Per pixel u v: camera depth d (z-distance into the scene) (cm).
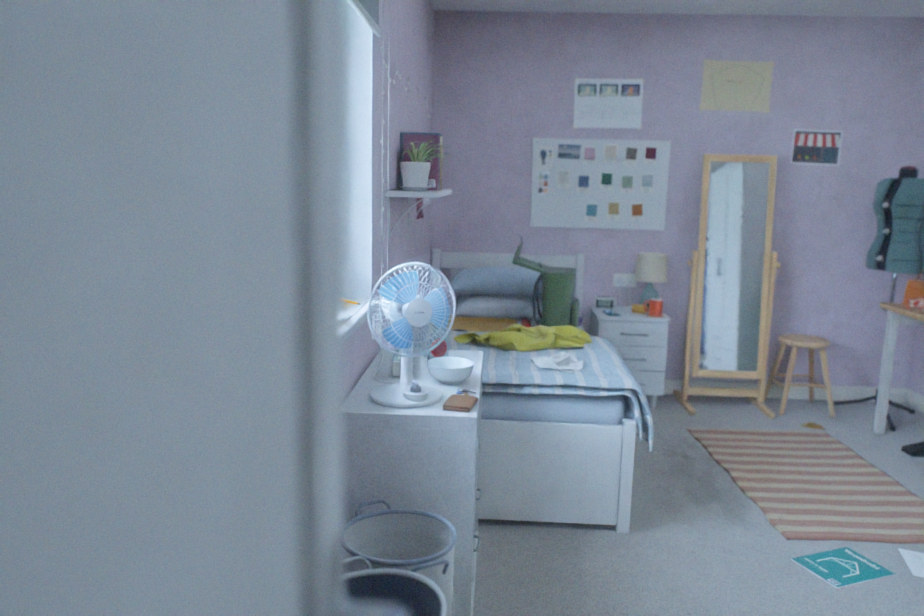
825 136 457.0
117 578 24.3
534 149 466.3
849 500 326.8
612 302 463.9
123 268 24.2
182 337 29.6
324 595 56.1
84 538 22.1
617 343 444.5
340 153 58.7
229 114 34.9
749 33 449.5
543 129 465.2
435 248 481.2
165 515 28.3
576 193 469.6
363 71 246.5
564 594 247.9
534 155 467.0
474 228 477.8
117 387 24.0
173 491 29.0
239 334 37.3
